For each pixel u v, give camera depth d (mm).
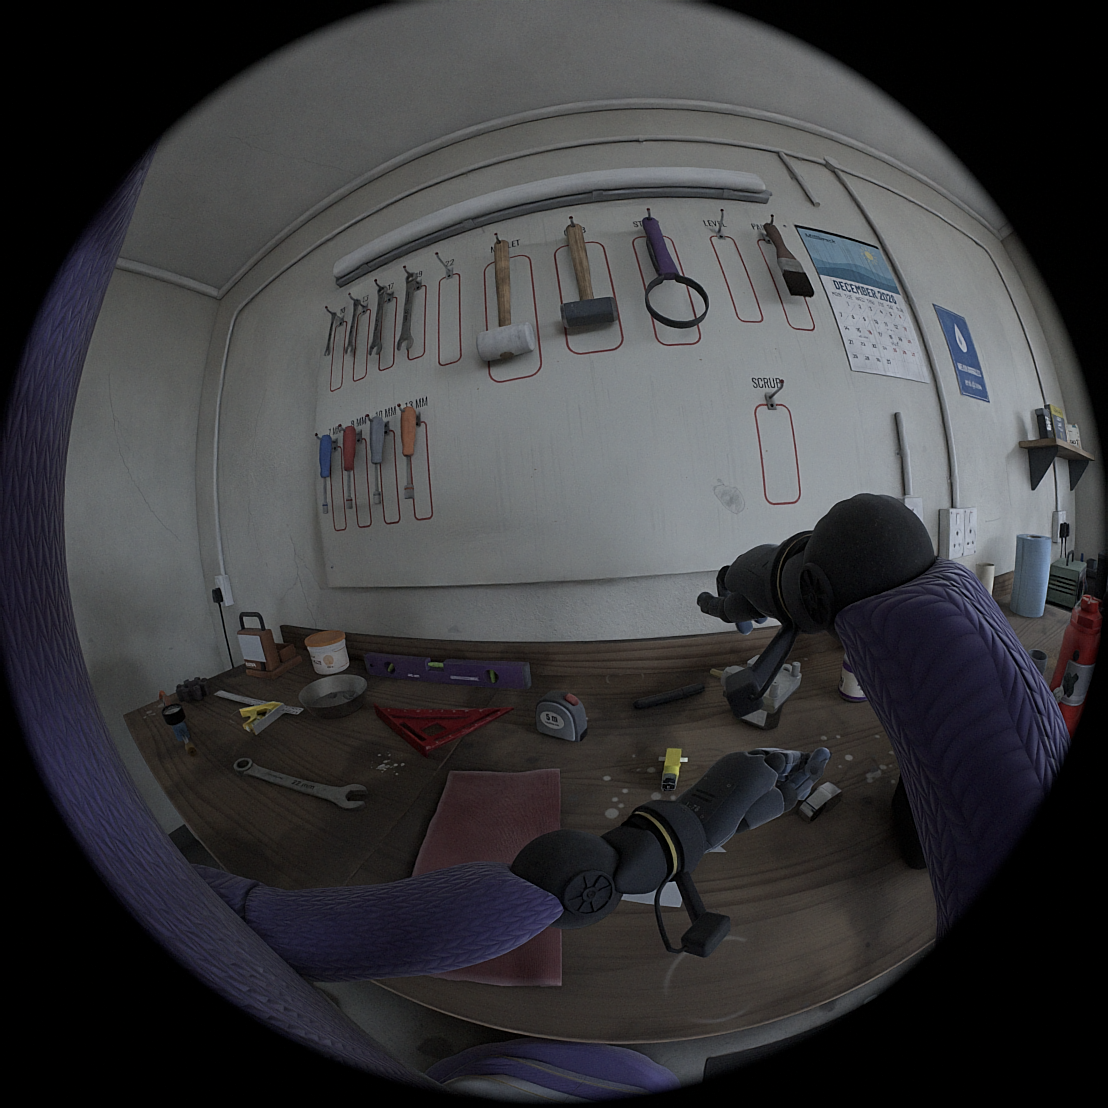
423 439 687
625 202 558
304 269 780
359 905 91
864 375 491
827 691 426
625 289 564
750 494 560
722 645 608
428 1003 73
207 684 512
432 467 688
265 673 642
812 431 516
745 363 533
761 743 365
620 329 578
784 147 387
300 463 821
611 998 85
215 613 1053
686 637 628
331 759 396
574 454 624
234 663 1053
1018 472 324
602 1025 59
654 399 581
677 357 562
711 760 363
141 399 657
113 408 515
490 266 615
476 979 105
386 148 569
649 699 523
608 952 133
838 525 112
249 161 319
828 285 473
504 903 110
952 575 63
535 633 711
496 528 670
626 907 179
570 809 322
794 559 166
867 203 355
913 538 84
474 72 309
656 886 130
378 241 631
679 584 638
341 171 601
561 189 530
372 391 706
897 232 347
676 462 585
